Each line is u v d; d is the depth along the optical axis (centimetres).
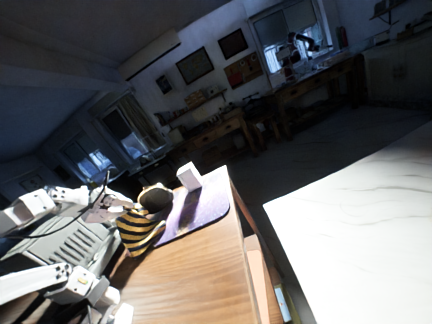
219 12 192.3
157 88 236.7
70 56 125.4
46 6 69.6
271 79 235.3
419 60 107.4
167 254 24.6
